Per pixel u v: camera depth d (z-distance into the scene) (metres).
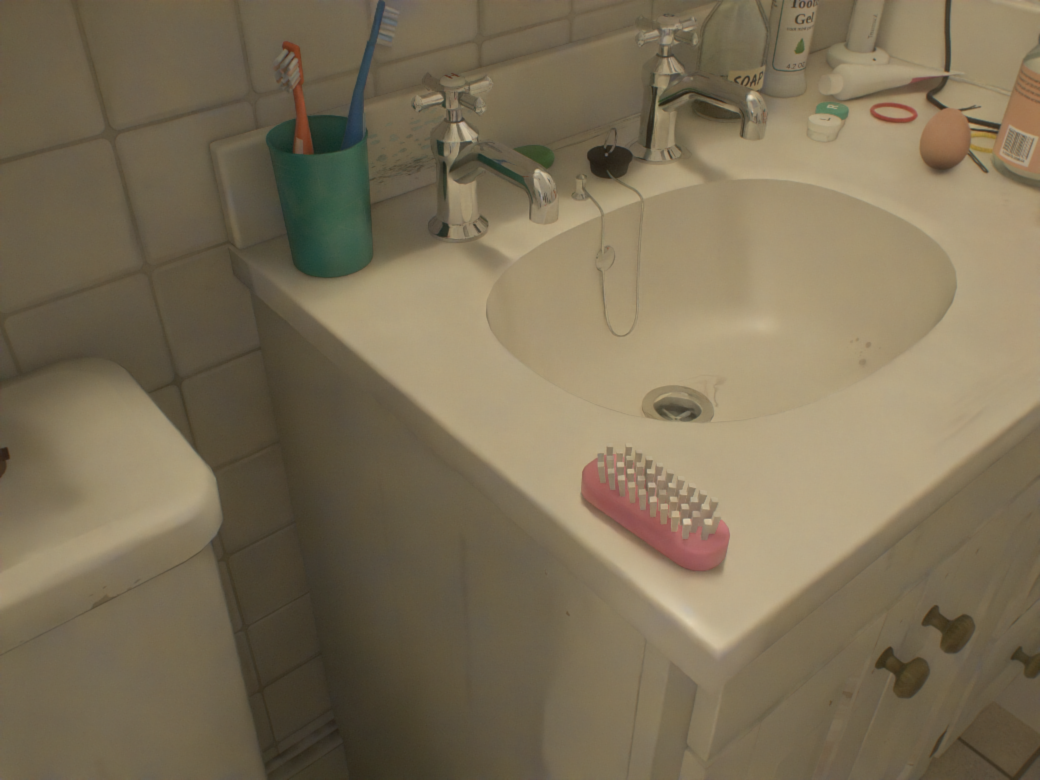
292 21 0.706
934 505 0.555
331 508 0.850
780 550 0.498
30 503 0.577
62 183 0.656
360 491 0.773
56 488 0.587
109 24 0.626
